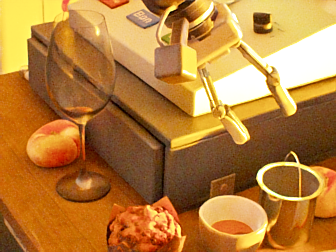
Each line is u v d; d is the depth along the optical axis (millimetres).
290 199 742
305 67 889
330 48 901
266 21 880
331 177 852
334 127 932
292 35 874
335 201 818
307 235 786
